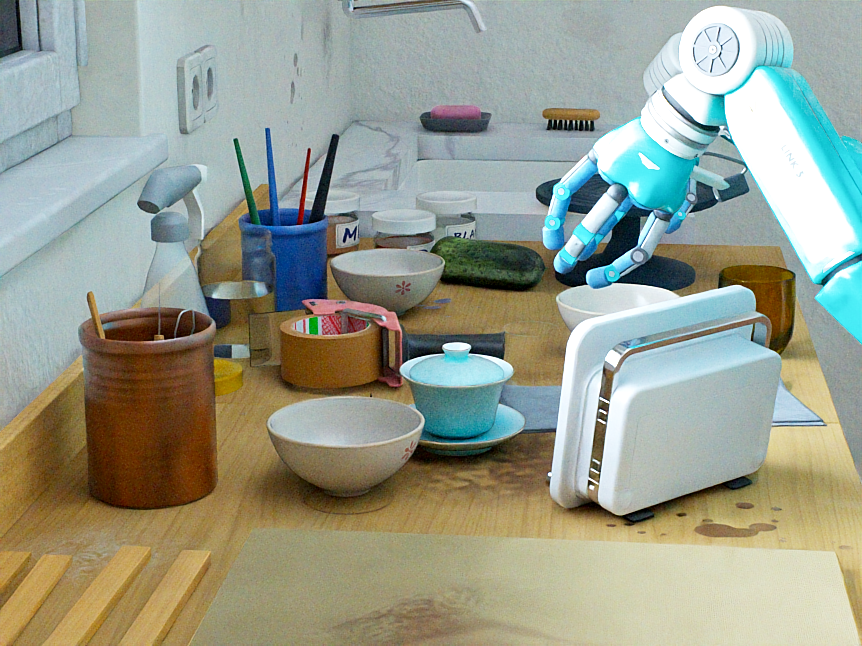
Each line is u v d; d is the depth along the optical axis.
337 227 2.303
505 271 2.133
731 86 1.385
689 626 1.219
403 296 1.989
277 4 2.579
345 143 3.028
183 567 1.325
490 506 1.468
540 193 2.167
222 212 2.259
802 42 3.167
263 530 1.385
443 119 3.124
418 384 1.559
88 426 1.474
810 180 1.354
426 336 1.794
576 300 1.914
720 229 3.266
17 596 1.289
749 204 3.249
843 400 3.323
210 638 1.203
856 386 3.314
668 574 1.303
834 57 3.167
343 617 1.233
